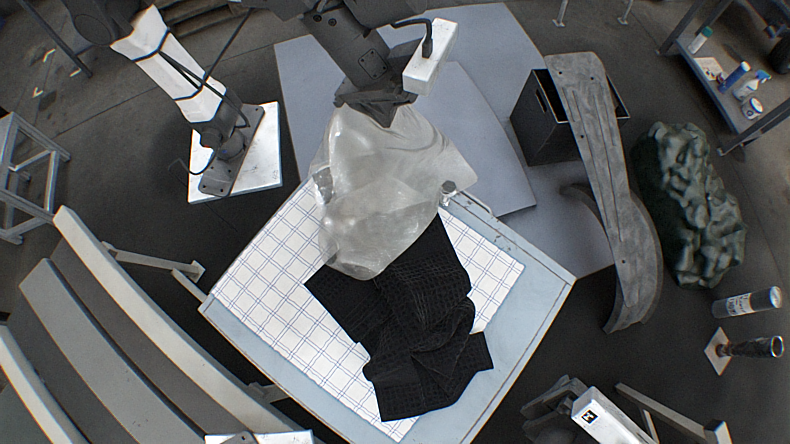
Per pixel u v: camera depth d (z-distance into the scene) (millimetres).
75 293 750
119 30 325
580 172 1541
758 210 1496
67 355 651
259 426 609
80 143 1620
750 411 1174
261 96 1663
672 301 1357
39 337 683
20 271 1393
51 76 1814
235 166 650
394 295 566
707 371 1252
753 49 1938
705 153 1258
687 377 1250
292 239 633
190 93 465
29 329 687
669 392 1236
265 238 634
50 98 1747
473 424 541
